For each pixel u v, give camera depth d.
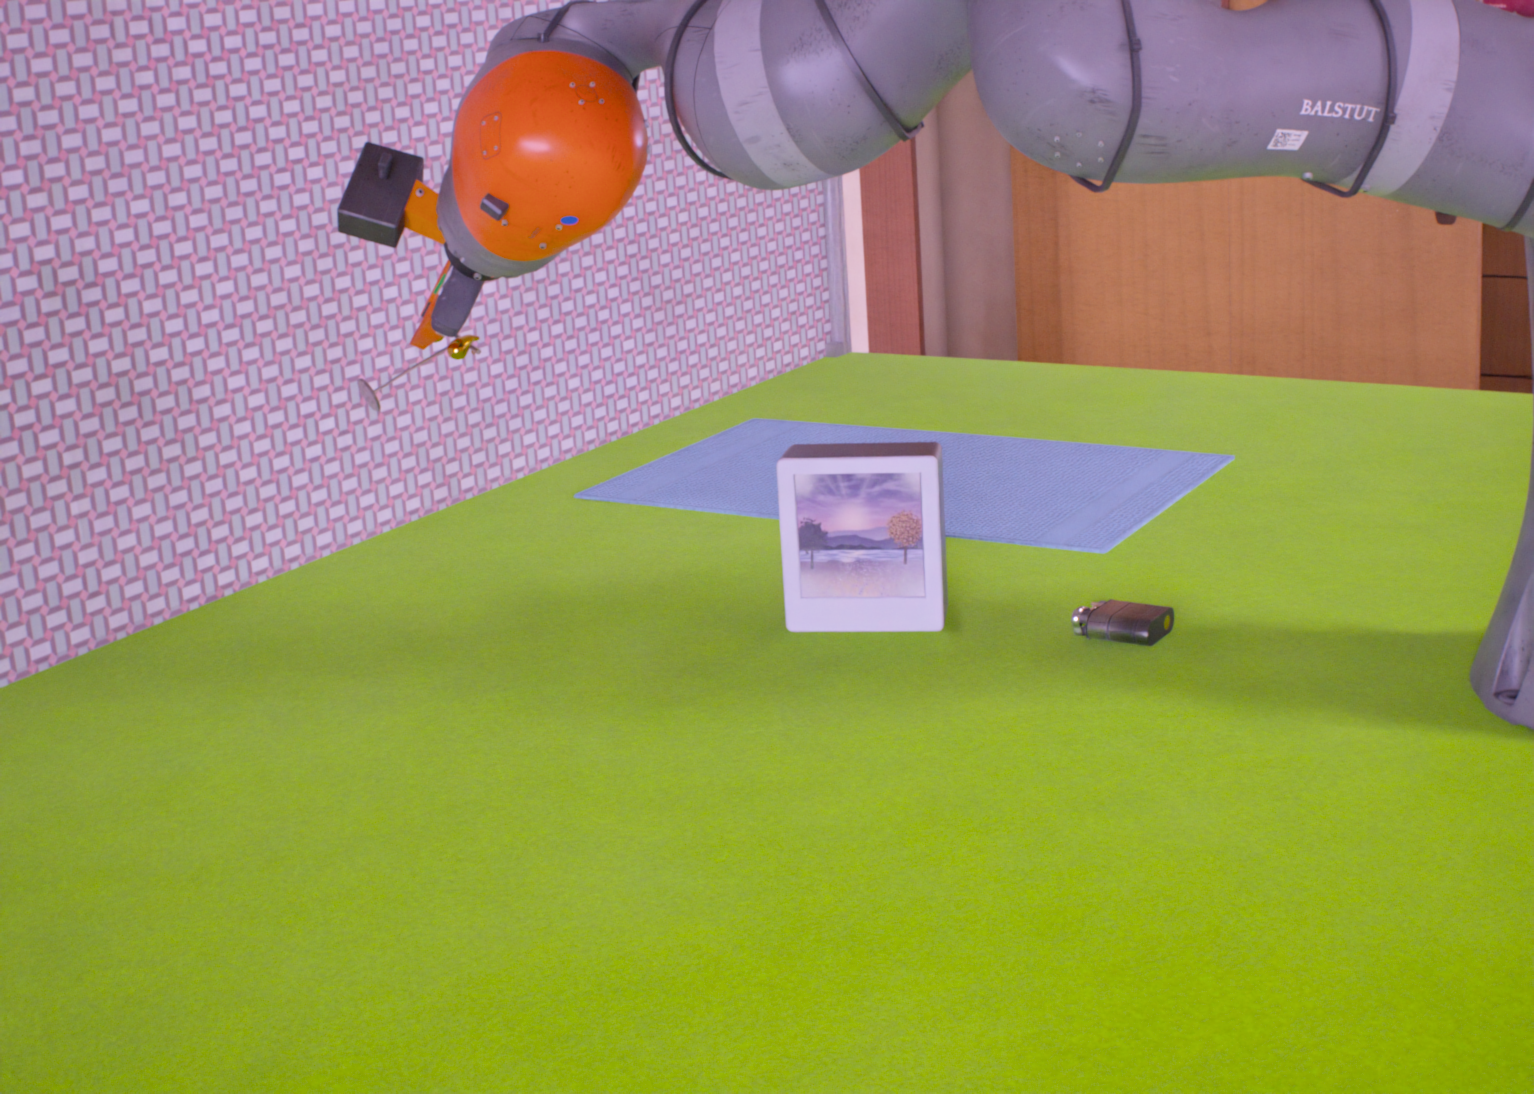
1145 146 1.130
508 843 1.249
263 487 1.821
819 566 1.587
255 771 1.386
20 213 1.560
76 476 1.635
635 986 1.063
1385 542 1.732
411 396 1.982
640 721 1.437
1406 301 3.417
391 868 1.222
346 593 1.778
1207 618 1.572
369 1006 1.056
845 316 2.674
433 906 1.168
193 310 1.728
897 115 1.240
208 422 1.756
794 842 1.226
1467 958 1.024
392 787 1.345
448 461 2.039
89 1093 0.979
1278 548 1.736
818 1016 1.020
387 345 1.946
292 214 1.819
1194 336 3.638
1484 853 1.141
